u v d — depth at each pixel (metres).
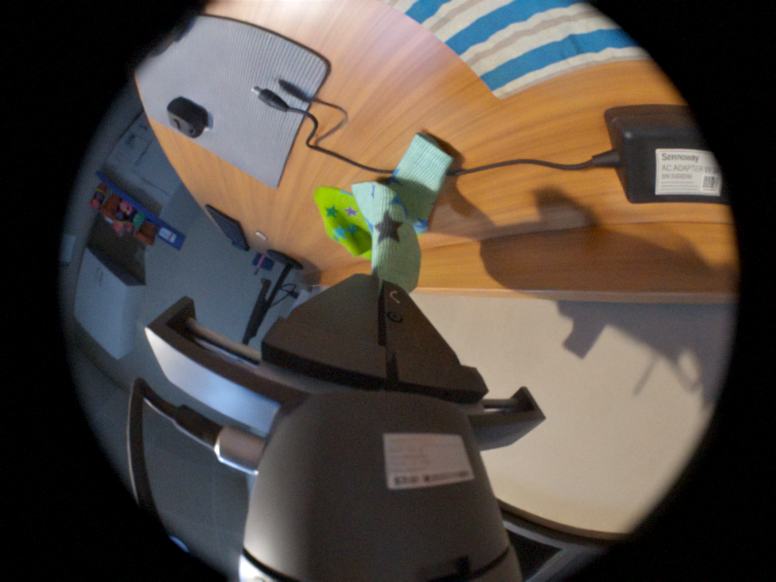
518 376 0.133
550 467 0.074
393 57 0.059
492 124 0.083
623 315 0.083
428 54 0.054
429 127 0.102
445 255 0.234
